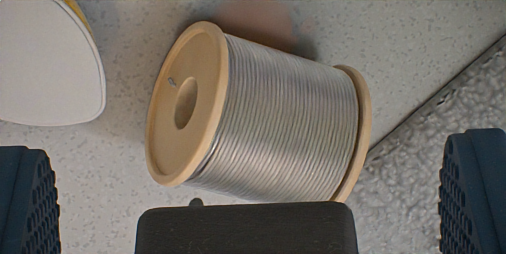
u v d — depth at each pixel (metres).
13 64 0.444
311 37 0.504
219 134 0.449
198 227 0.202
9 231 0.250
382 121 0.530
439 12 0.515
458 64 0.528
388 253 0.553
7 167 0.265
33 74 0.448
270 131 0.454
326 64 0.511
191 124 0.460
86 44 0.449
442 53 0.524
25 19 0.439
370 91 0.522
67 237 0.513
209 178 0.459
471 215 0.251
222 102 0.444
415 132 0.530
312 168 0.464
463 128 0.536
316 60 0.509
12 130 0.487
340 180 0.469
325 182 0.468
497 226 0.246
